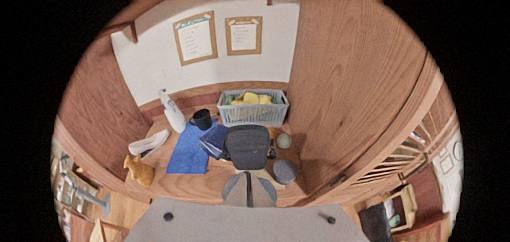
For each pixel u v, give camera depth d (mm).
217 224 53
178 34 211
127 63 193
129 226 820
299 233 52
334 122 226
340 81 170
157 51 243
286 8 162
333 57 158
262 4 152
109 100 212
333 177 252
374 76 84
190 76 432
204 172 413
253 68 445
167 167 419
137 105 460
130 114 417
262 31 278
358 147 162
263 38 309
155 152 467
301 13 158
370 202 1103
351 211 1071
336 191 283
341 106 191
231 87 515
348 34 79
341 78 163
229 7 156
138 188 359
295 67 378
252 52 368
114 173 328
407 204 596
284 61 410
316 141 321
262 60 409
